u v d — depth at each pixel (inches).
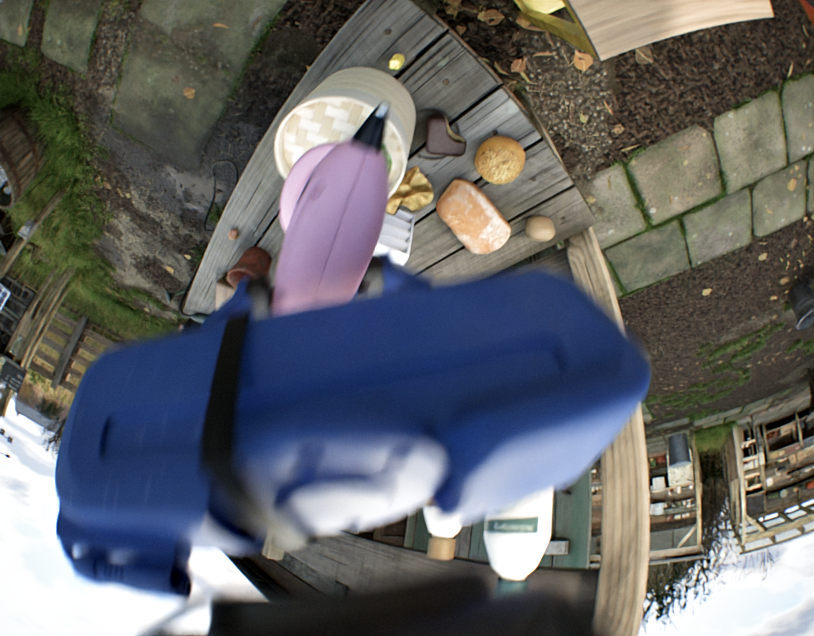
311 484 2.58
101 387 3.36
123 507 2.20
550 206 18.81
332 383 3.40
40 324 68.46
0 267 37.21
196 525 2.29
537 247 22.06
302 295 5.12
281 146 13.01
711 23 6.60
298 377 3.41
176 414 3.18
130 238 71.84
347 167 4.03
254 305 5.60
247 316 4.56
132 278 89.45
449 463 2.57
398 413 3.12
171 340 3.99
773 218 34.61
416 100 14.44
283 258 4.95
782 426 125.67
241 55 33.75
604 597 9.44
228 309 5.01
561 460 2.84
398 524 55.34
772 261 42.84
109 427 3.00
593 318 3.59
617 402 2.48
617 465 12.43
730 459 150.77
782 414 126.23
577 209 18.48
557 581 11.94
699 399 110.89
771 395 101.83
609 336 3.26
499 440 2.30
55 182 49.22
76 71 28.41
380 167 4.20
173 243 72.83
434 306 4.16
